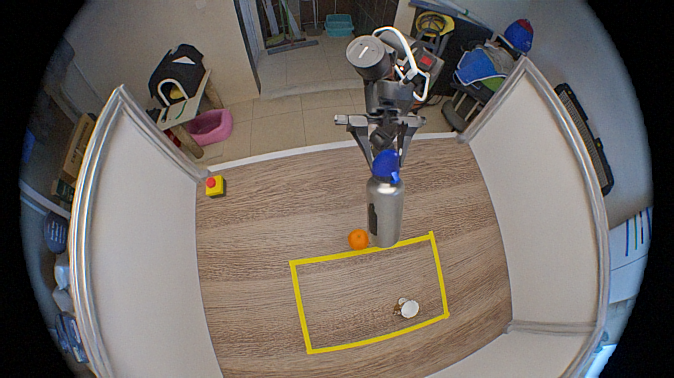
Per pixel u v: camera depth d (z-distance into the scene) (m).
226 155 1.671
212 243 0.691
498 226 0.751
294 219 0.738
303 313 0.629
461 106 1.558
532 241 0.544
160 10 0.620
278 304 0.635
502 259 0.699
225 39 1.174
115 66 0.765
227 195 0.757
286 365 0.554
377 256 0.704
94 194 0.220
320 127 1.787
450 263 0.697
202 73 1.257
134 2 0.375
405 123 0.350
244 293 0.639
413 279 0.678
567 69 0.668
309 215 0.745
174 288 0.475
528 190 0.558
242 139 1.729
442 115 1.925
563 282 0.350
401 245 0.719
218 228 0.712
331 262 0.693
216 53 1.268
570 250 0.341
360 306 0.644
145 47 0.837
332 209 0.755
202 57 1.154
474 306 0.635
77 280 0.109
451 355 0.565
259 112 1.838
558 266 0.391
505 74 0.960
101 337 0.120
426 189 0.795
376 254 0.706
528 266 0.556
